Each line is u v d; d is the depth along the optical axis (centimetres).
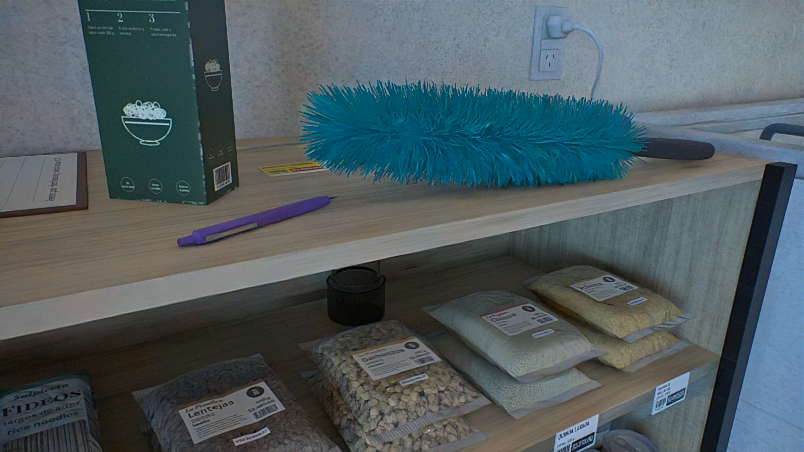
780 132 80.4
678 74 119.0
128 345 72.4
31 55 60.3
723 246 70.1
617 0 103.4
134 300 31.6
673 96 120.3
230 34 70.0
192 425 45.9
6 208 42.1
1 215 41.1
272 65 73.8
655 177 57.0
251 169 57.3
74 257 34.5
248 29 71.0
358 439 52.2
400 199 47.9
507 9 91.1
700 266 73.1
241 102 73.1
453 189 51.3
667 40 114.0
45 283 30.9
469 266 98.9
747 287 67.9
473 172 47.8
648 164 62.8
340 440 56.1
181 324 75.3
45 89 61.8
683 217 74.0
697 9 116.1
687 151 62.6
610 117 56.0
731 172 60.9
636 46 109.7
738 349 70.0
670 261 76.5
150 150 44.3
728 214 69.0
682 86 120.9
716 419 74.0
